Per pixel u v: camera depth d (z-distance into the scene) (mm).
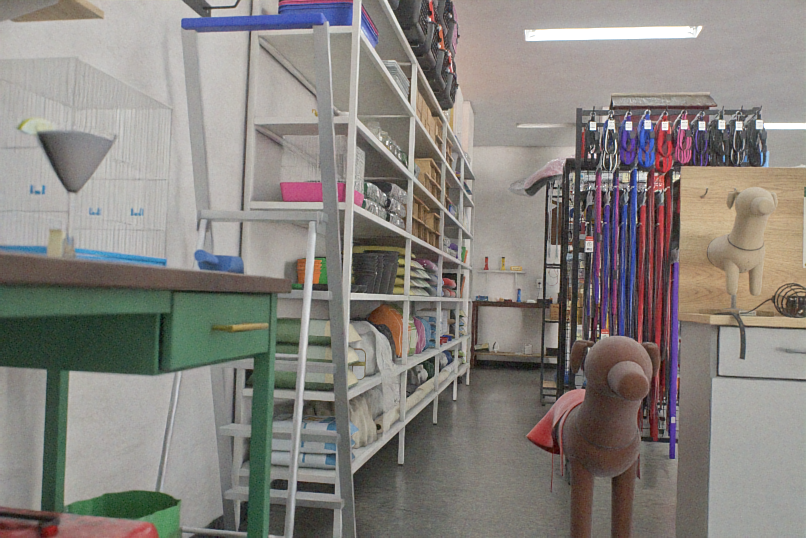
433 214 5075
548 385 6579
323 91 2097
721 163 3596
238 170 2780
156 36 2159
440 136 5338
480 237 10338
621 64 6624
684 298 2595
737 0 5135
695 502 2277
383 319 4305
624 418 2160
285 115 3272
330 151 2140
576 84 7288
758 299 2552
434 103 4830
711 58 6363
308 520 2946
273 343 1574
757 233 2252
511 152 10309
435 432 4996
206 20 2085
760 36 5797
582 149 4847
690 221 2602
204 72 2475
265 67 3018
